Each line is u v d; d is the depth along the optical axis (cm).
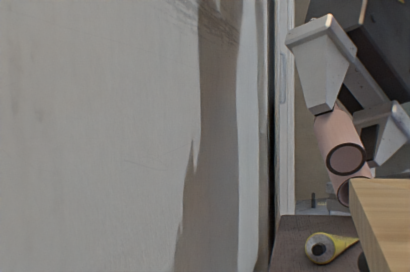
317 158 259.1
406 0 44.7
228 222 55.2
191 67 38.0
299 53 38.6
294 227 87.1
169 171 32.1
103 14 21.9
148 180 28.0
